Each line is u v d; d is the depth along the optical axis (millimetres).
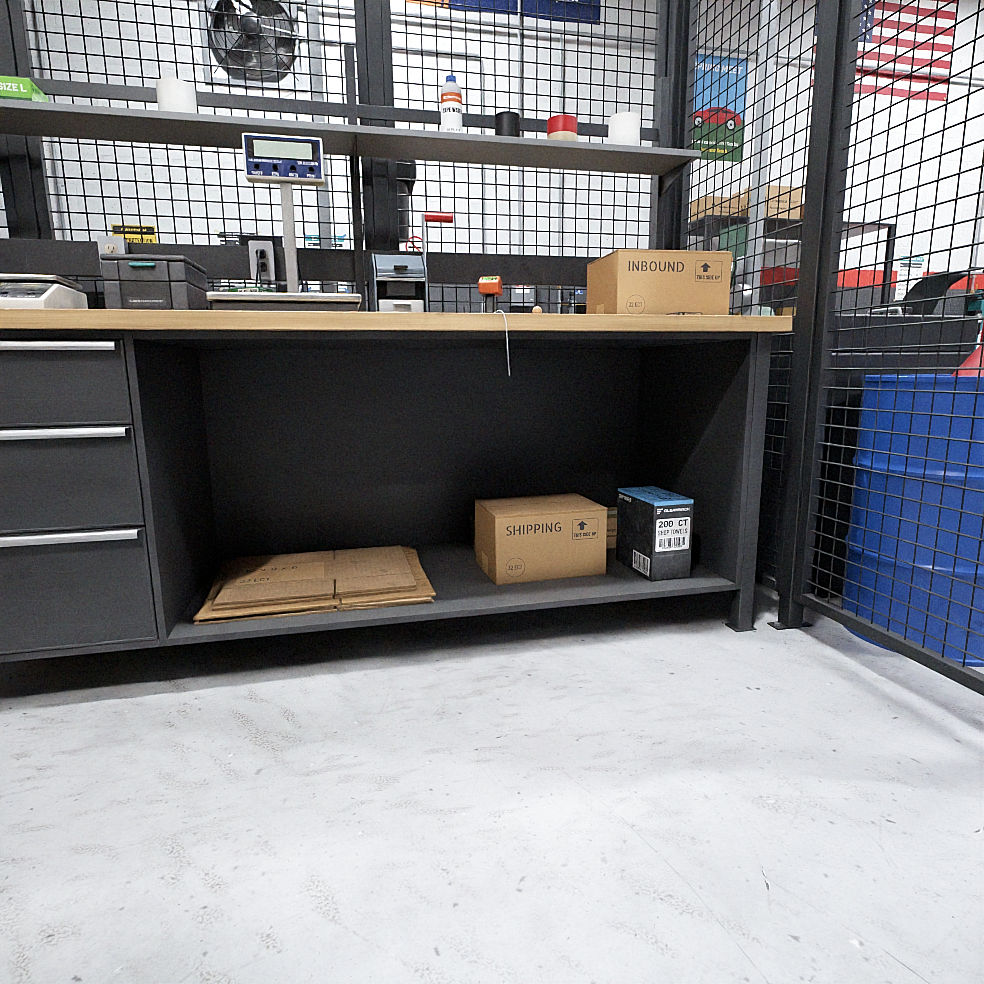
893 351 1986
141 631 1500
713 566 1966
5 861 1026
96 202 4678
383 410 2191
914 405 1632
